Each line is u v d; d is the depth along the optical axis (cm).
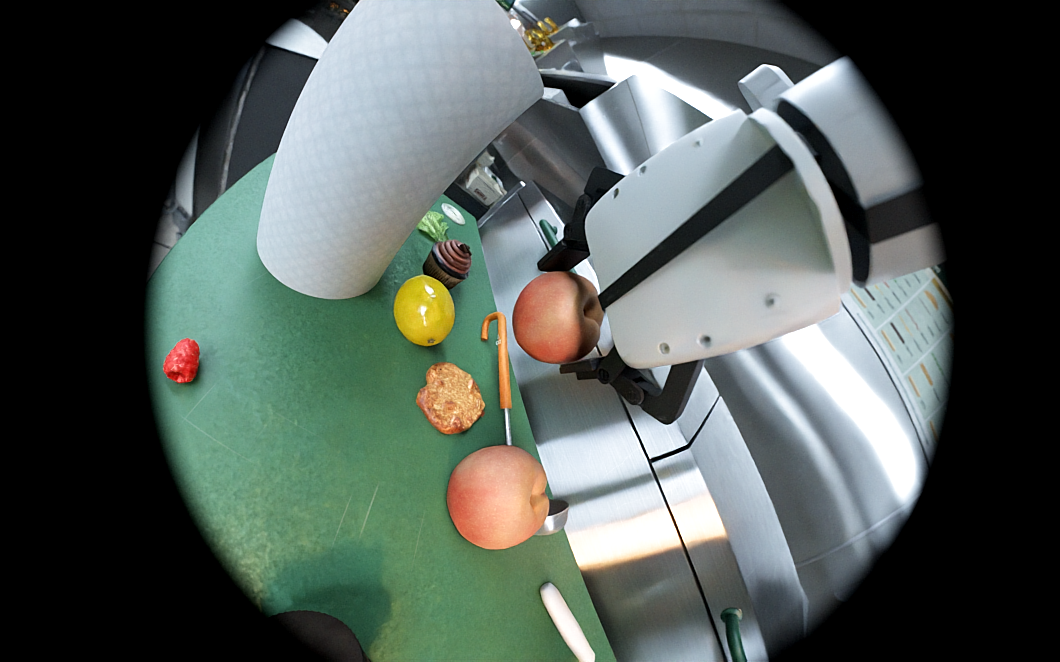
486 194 81.3
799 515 30.8
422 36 5.2
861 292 32.9
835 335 36.4
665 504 18.7
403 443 14.8
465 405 21.0
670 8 72.3
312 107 6.0
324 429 10.7
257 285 10.0
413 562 10.1
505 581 13.4
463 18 5.0
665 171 7.7
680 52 85.1
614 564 18.9
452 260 25.9
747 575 12.6
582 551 21.2
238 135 24.8
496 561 14.2
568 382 28.7
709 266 6.9
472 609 10.2
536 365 32.1
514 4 102.2
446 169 12.3
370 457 12.3
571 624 12.4
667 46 92.7
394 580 8.5
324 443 10.3
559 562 18.4
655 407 11.3
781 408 41.2
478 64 7.1
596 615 16.2
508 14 198.2
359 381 14.4
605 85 39.1
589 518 22.2
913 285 22.8
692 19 69.8
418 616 7.8
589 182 13.6
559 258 16.7
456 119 9.2
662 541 17.4
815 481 31.3
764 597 11.9
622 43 123.1
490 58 7.0
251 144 30.8
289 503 6.9
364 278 16.2
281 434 8.4
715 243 6.6
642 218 9.0
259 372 8.6
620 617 16.0
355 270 14.5
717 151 5.8
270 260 10.5
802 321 5.0
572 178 103.4
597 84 41.4
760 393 45.1
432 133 9.3
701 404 30.4
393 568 9.0
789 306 5.1
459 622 9.0
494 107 9.7
